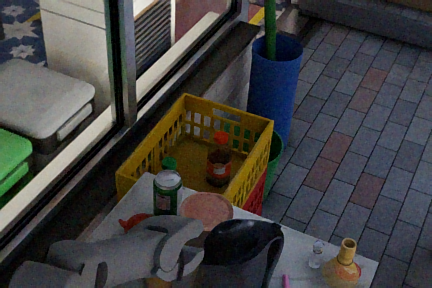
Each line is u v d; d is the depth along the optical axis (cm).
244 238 118.9
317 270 142.5
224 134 200.1
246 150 266.7
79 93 220.5
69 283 75.5
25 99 215.5
